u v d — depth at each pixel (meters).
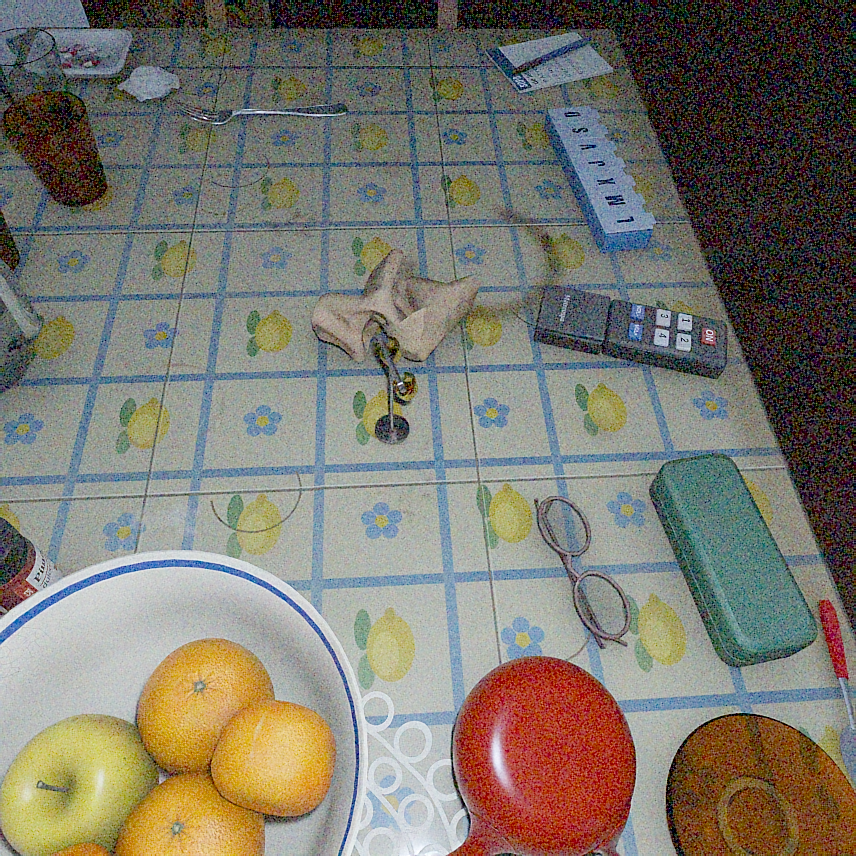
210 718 0.378
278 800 0.340
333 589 0.530
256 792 0.339
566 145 0.798
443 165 0.813
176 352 0.648
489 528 0.562
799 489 1.460
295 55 0.928
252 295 0.690
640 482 0.590
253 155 0.810
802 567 0.554
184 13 2.070
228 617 0.458
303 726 0.353
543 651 0.510
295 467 0.586
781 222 1.921
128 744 0.382
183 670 0.389
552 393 0.638
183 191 0.771
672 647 0.515
